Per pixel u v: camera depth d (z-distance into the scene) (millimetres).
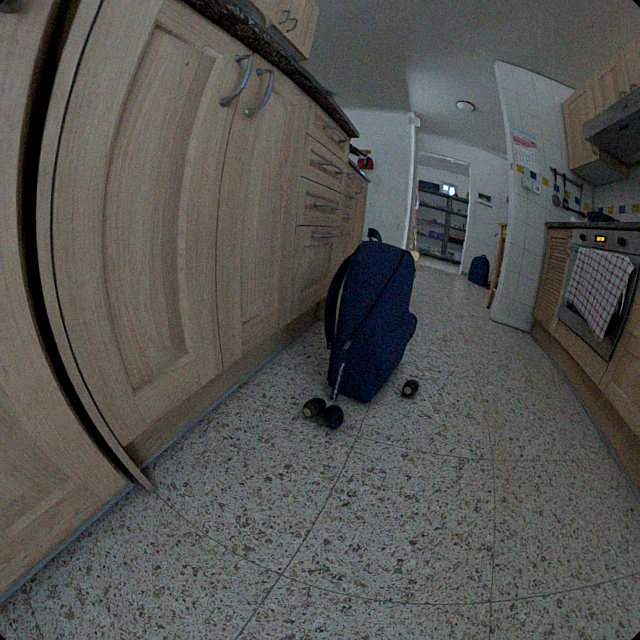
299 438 513
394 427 561
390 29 572
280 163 469
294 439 508
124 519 181
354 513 329
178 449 406
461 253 4930
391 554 228
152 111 143
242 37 145
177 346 351
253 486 370
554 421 464
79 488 112
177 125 195
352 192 1522
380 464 449
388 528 288
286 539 264
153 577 102
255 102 297
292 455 463
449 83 1113
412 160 2495
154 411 305
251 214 446
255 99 292
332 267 993
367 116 2415
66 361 145
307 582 176
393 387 723
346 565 213
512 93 585
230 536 247
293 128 447
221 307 436
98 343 197
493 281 1639
